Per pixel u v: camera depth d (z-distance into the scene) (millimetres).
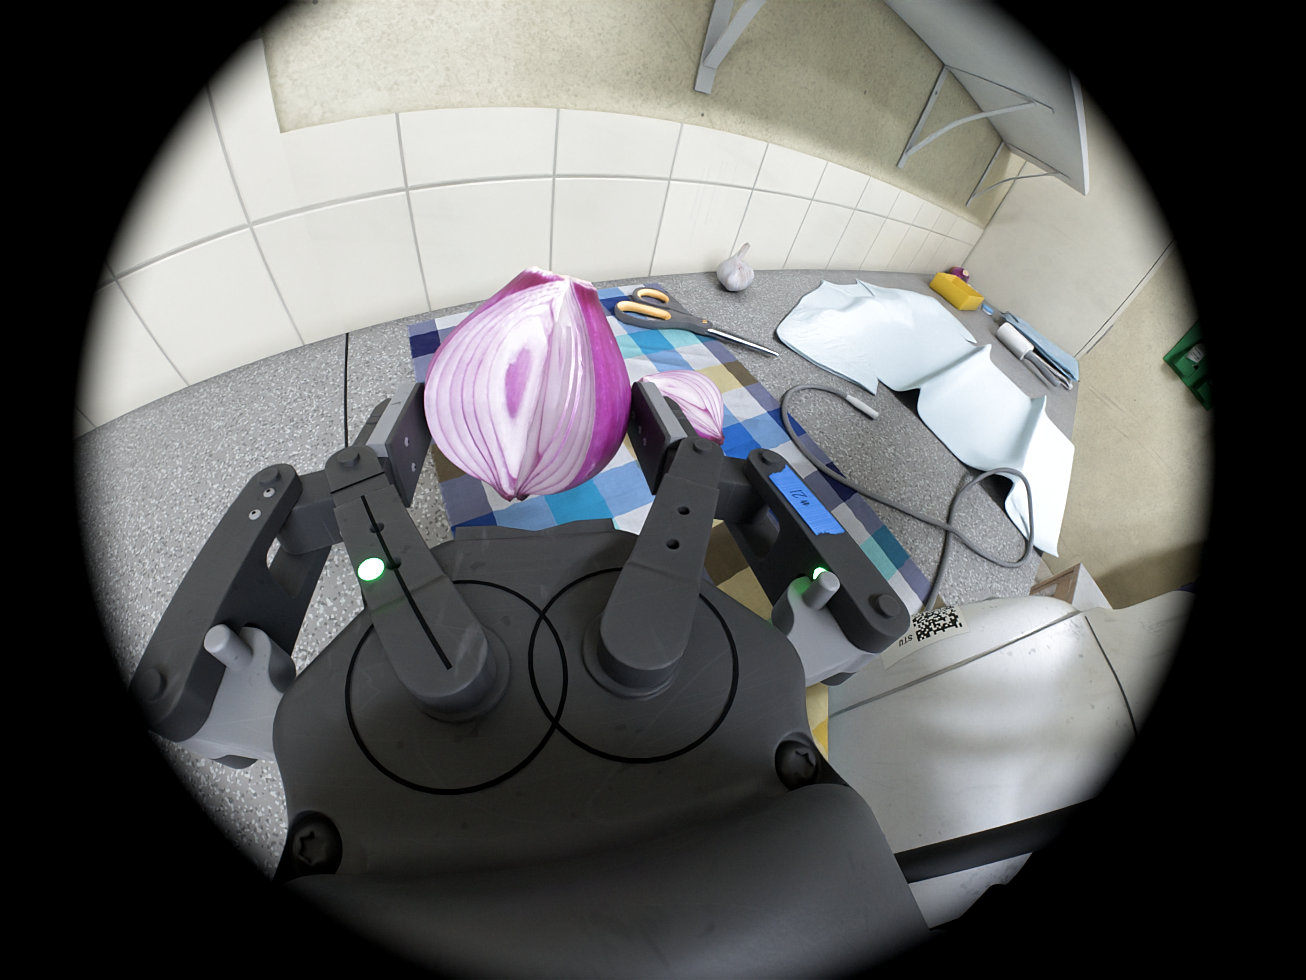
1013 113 396
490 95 245
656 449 108
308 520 66
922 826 55
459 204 307
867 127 448
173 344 215
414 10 160
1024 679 61
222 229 190
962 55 305
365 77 182
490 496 256
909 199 635
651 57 274
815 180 493
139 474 183
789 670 51
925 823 55
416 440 100
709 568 252
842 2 265
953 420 435
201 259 192
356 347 324
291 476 63
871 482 334
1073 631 63
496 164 295
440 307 381
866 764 78
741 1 246
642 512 271
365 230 274
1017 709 57
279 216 217
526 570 60
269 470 61
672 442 102
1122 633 54
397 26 164
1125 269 597
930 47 338
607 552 66
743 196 465
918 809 58
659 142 352
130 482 176
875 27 302
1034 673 60
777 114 381
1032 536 321
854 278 712
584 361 104
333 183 227
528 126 280
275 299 263
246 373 276
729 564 257
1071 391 741
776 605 75
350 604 189
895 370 479
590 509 265
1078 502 1179
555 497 265
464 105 242
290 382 281
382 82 192
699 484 77
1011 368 663
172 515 178
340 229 259
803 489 88
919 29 297
